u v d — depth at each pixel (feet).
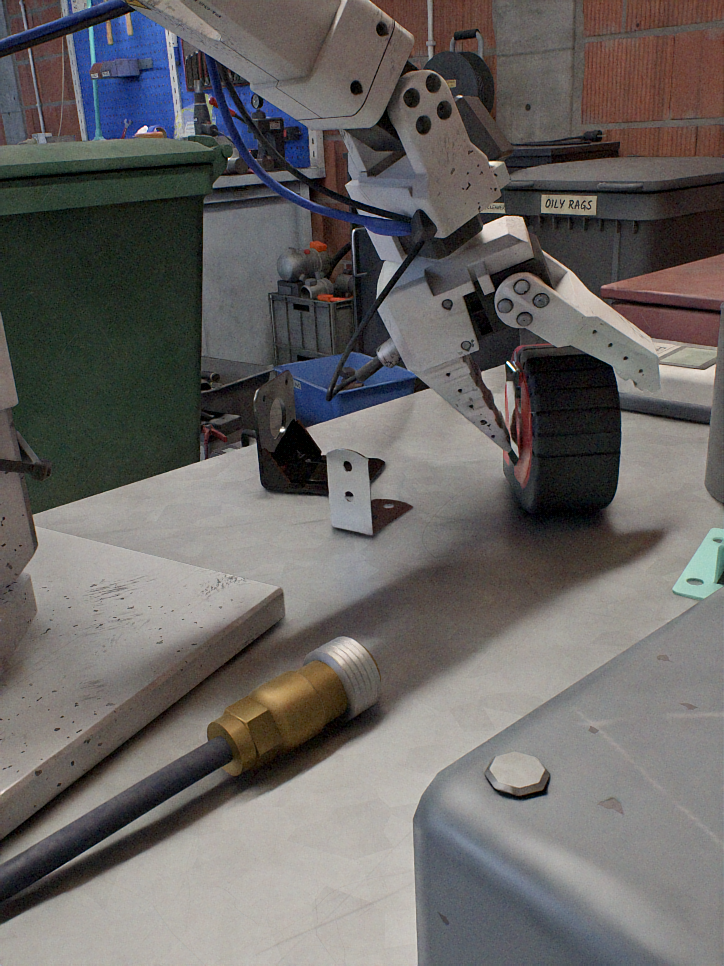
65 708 0.896
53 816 0.819
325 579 1.219
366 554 1.284
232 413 10.633
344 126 1.067
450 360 1.250
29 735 0.858
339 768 0.860
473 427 1.785
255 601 1.078
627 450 1.619
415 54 10.872
